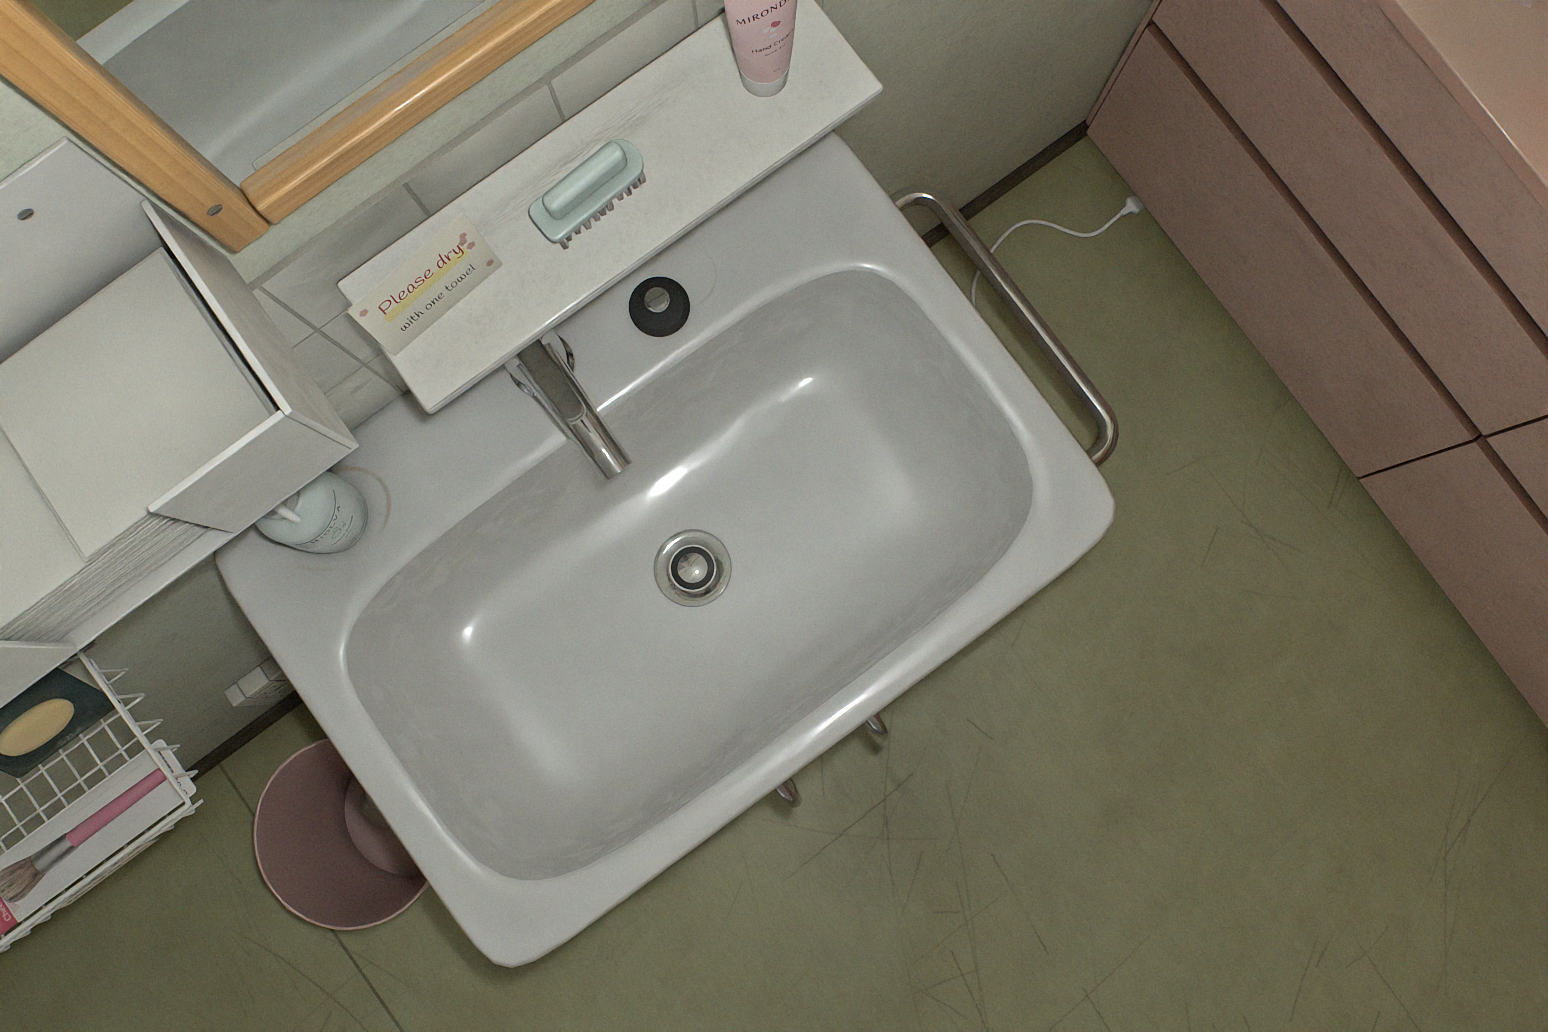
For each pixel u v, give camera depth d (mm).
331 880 1657
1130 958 1778
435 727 1106
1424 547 1751
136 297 638
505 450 1043
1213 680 1817
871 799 1802
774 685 1151
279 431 612
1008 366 1049
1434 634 1823
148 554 663
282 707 1758
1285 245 1578
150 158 564
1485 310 1319
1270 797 1800
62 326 637
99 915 1787
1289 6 1285
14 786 1301
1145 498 1843
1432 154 1240
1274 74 1379
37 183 552
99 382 634
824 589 1168
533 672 1160
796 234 1061
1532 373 1316
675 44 824
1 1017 1773
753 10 717
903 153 1398
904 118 1291
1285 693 1815
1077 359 1864
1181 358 1864
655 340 1052
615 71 804
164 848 1797
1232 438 1852
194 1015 1773
